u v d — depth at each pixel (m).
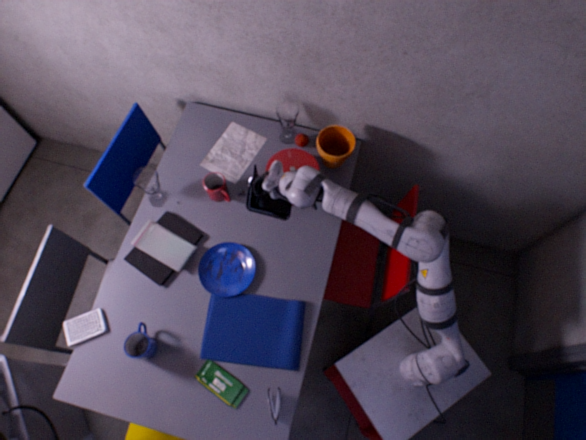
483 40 1.132
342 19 1.191
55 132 2.388
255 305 1.389
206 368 1.307
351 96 1.473
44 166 2.426
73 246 1.524
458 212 2.019
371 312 1.752
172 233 1.472
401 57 1.259
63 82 1.880
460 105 1.375
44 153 2.461
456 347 1.080
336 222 1.521
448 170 1.726
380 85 1.388
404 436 1.318
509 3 1.019
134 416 1.259
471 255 2.251
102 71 1.725
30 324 1.356
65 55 1.690
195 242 1.463
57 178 2.396
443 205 1.996
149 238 1.453
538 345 1.833
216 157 1.621
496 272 2.216
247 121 1.690
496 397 1.972
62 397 1.276
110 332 1.355
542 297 1.900
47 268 1.408
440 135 1.539
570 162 1.484
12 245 2.232
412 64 1.272
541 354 1.771
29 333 1.355
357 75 1.374
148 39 1.477
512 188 1.722
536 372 1.866
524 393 1.980
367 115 1.544
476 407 1.953
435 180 1.819
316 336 2.071
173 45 1.472
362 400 1.358
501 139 1.471
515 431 1.915
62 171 2.415
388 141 1.654
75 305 2.112
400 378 1.386
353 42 1.255
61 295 1.486
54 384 1.794
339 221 1.523
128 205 2.336
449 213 2.051
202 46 1.439
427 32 1.156
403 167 1.792
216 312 1.378
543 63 1.147
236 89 1.606
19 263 2.194
